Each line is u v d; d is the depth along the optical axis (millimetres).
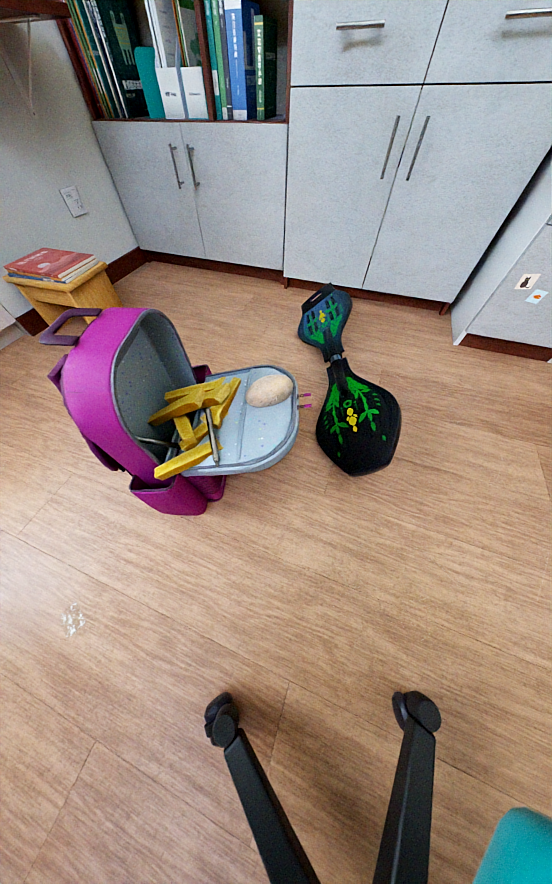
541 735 394
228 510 607
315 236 999
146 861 336
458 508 601
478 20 562
